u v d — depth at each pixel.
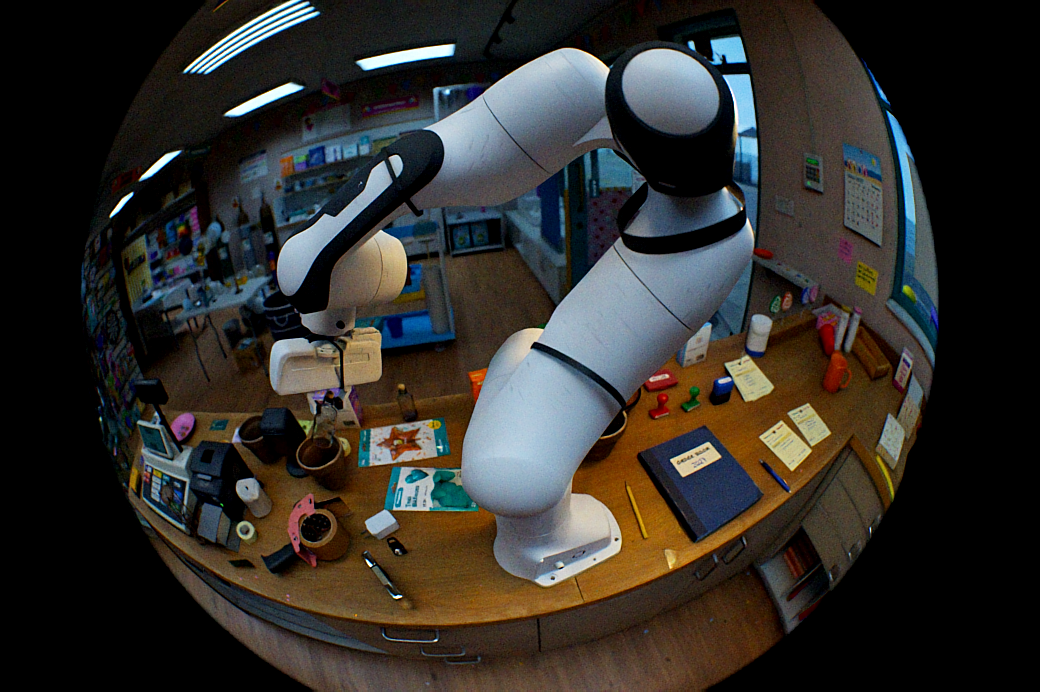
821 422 0.622
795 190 1.254
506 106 0.282
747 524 0.466
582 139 0.297
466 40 3.492
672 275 0.256
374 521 0.563
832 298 1.100
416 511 0.619
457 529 0.581
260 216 4.676
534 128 0.285
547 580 0.460
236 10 0.812
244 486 0.538
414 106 4.806
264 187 4.753
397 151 0.298
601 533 0.484
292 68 2.774
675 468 0.637
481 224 5.211
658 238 0.248
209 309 2.262
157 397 0.455
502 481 0.277
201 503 0.495
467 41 3.541
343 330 0.493
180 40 0.464
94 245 0.853
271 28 1.413
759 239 1.630
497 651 0.638
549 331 0.325
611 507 0.597
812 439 0.587
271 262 4.645
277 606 0.504
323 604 0.375
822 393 0.715
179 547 0.291
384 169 0.301
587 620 0.549
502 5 2.399
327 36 2.248
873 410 0.538
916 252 0.459
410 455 0.761
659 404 0.796
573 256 2.437
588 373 0.287
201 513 0.423
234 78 2.109
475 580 0.475
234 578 0.334
